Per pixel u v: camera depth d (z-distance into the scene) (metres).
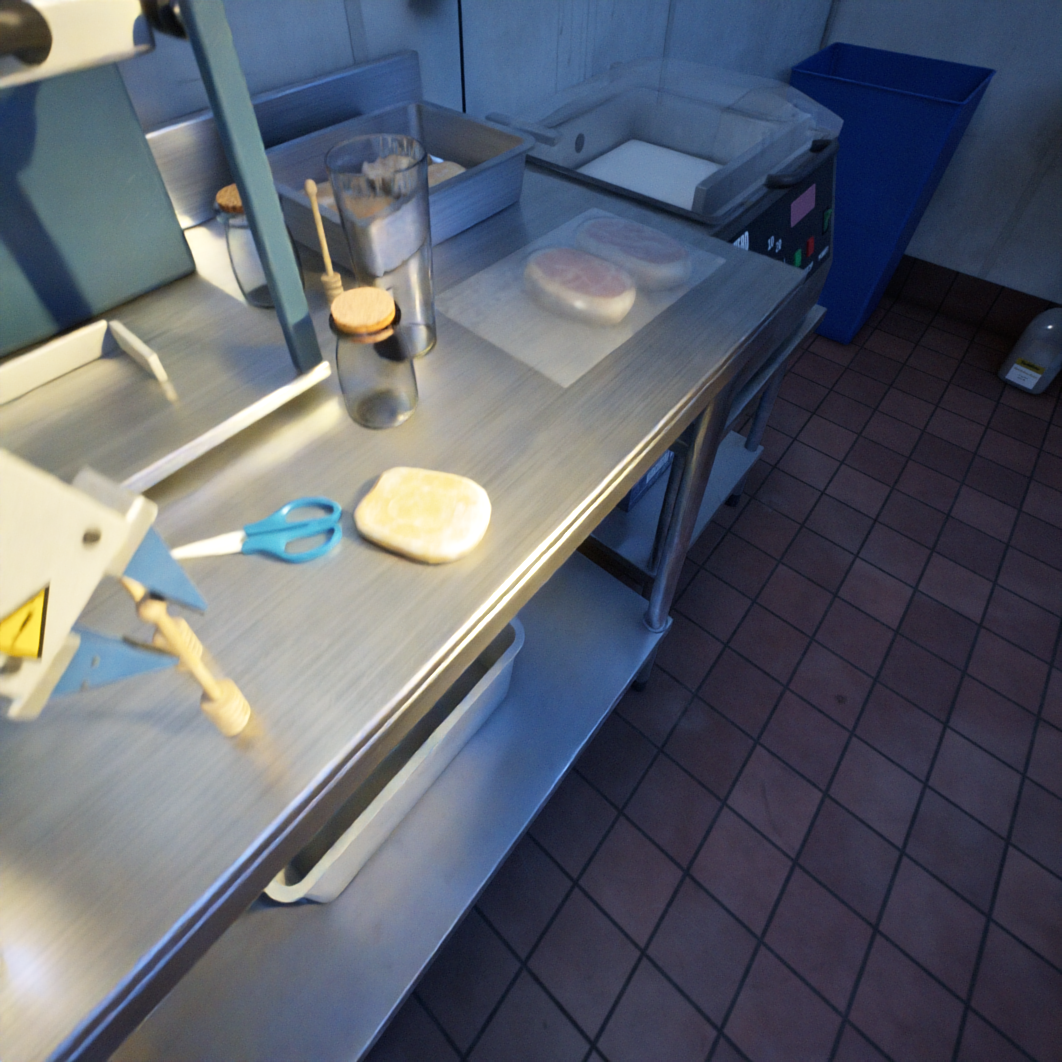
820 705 1.322
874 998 0.998
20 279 0.511
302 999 0.805
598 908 1.082
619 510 1.421
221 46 0.358
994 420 1.923
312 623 0.389
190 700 0.355
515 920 1.071
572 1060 0.951
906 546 1.602
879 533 1.631
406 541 0.413
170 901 0.290
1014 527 1.641
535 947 1.045
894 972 1.020
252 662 0.371
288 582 0.409
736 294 0.644
